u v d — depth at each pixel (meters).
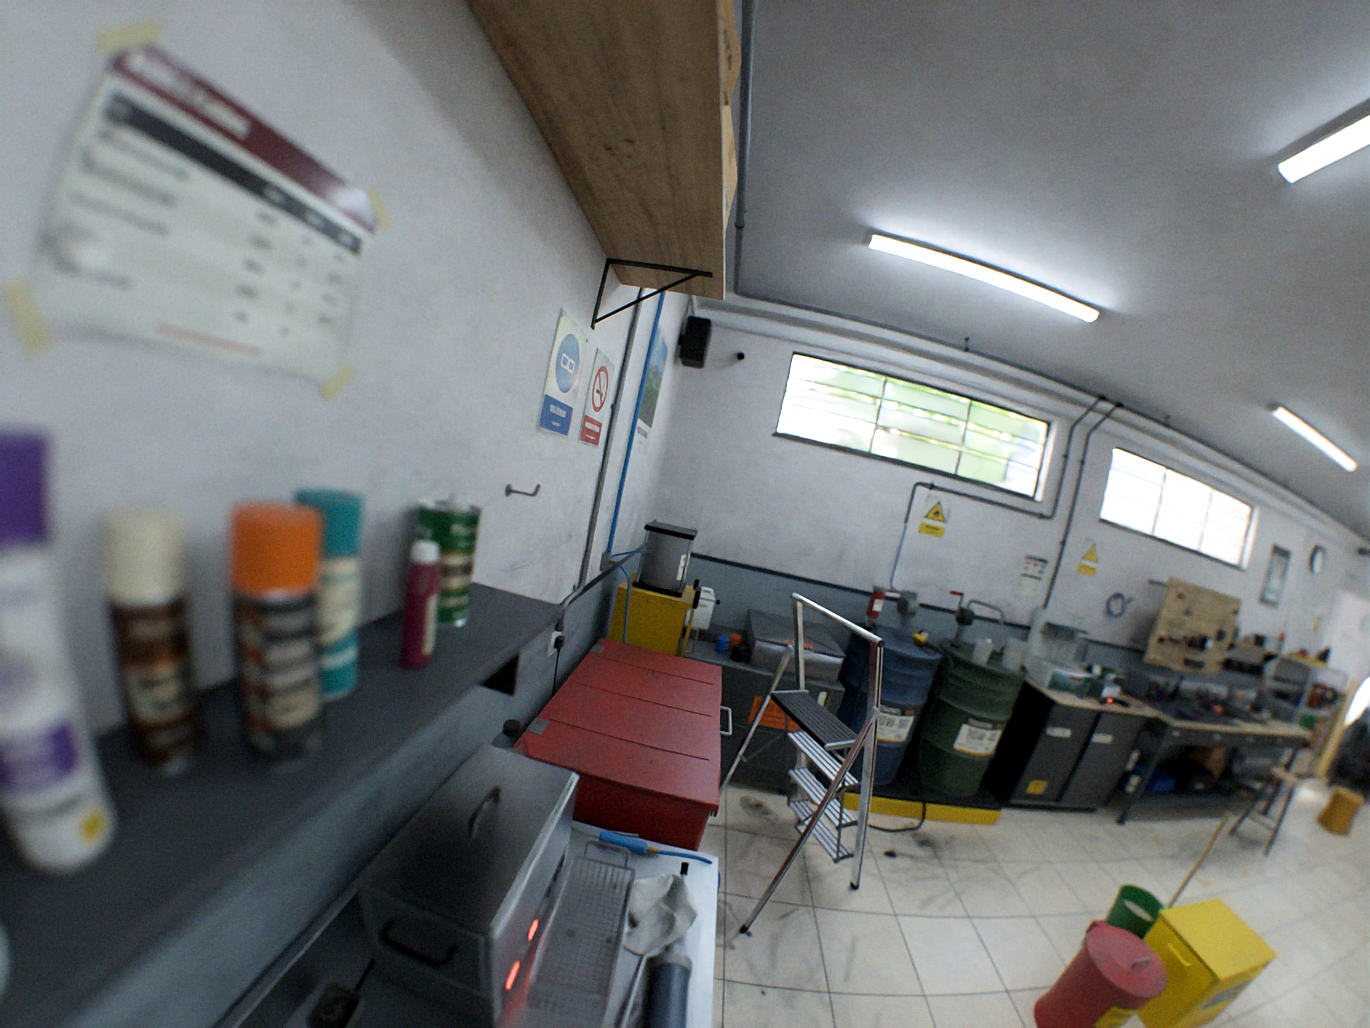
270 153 0.232
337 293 0.359
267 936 0.338
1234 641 2.409
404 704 0.379
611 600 2.193
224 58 0.154
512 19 0.359
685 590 2.041
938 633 2.816
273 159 0.237
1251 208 0.644
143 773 0.184
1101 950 0.913
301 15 0.185
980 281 1.722
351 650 0.365
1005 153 0.978
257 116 0.204
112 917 0.096
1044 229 1.230
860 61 0.838
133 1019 0.137
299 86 0.224
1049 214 1.147
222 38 0.142
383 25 0.259
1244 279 0.897
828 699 2.229
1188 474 2.484
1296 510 2.313
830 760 1.688
